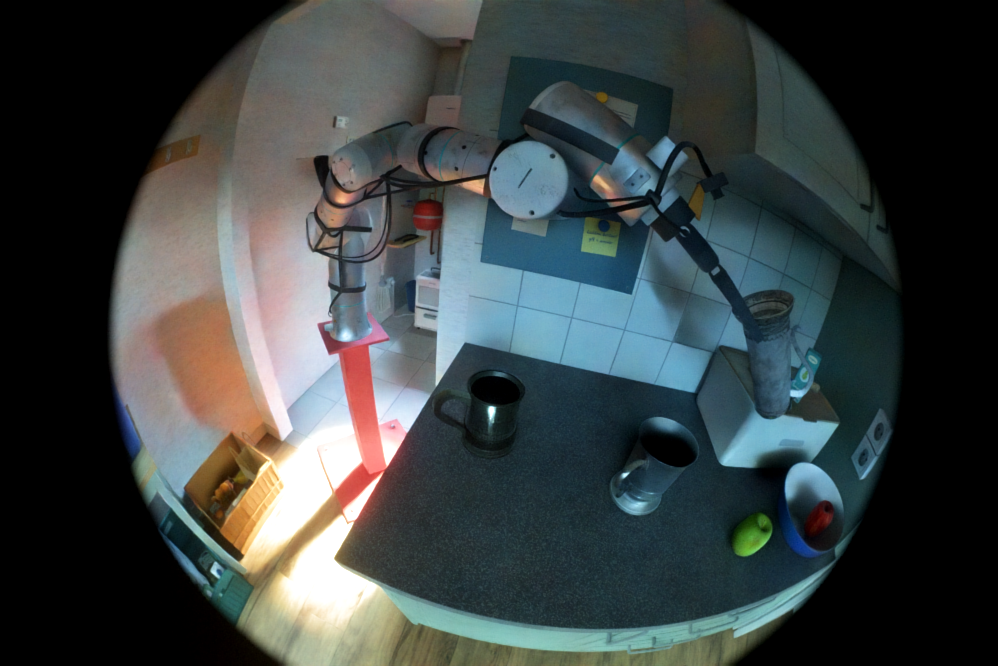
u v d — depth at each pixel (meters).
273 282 1.314
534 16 0.425
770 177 0.297
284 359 1.512
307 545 0.928
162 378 0.637
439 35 1.684
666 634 0.448
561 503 0.448
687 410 0.691
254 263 1.144
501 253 0.696
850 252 0.363
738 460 0.509
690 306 0.663
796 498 0.385
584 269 0.675
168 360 0.676
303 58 0.819
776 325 0.285
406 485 0.436
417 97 2.041
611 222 0.616
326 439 1.480
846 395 0.419
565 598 0.303
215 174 0.717
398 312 2.877
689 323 0.681
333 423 1.592
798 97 0.164
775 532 0.350
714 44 0.255
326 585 0.797
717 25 0.210
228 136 0.647
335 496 1.199
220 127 0.610
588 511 0.437
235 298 0.982
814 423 0.426
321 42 0.845
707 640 0.610
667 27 0.364
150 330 0.555
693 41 0.337
